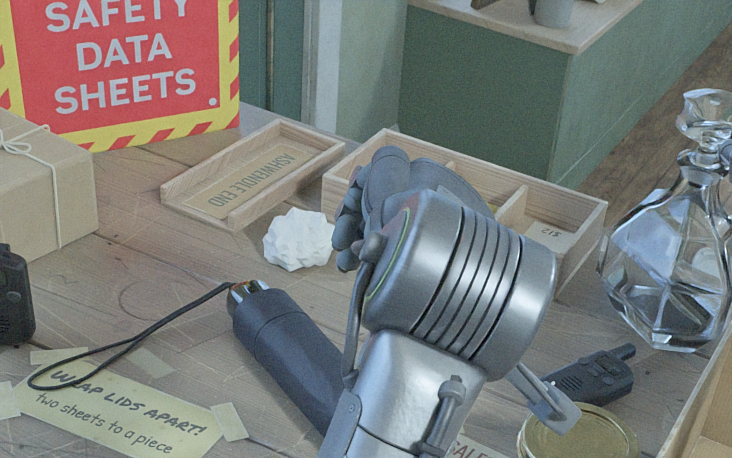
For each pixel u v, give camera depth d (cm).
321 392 87.9
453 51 285.4
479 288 50.7
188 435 88.7
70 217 105.4
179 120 124.0
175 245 109.1
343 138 130.3
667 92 379.0
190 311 101.3
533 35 273.2
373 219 62.5
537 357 102.4
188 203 114.0
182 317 100.4
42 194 101.3
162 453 86.8
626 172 330.8
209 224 112.5
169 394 92.3
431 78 292.3
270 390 94.2
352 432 51.2
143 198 114.9
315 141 125.8
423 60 290.5
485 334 51.5
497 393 97.8
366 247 52.1
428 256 50.0
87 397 90.7
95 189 115.1
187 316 100.6
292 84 250.1
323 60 252.1
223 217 112.8
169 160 121.5
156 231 110.6
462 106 292.7
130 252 107.2
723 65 403.5
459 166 120.6
